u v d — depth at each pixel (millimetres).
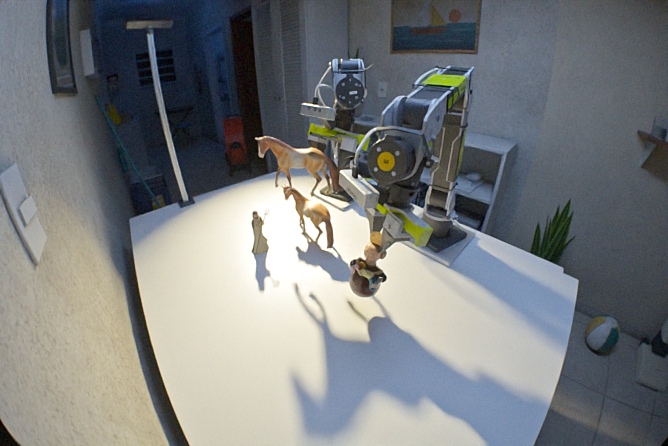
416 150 346
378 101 1870
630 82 738
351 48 1865
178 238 749
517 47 1091
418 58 1521
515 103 1210
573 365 935
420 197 1577
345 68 556
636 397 609
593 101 913
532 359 384
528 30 1015
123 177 2178
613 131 882
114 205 1048
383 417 330
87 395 175
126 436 195
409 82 1631
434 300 539
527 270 603
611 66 784
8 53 151
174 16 4176
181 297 538
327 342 455
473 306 516
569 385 848
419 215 847
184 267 631
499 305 512
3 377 56
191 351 420
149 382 416
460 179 1447
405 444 290
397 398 356
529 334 434
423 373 392
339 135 582
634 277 928
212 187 2946
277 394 363
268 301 543
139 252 677
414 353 428
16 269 147
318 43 1670
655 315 817
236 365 404
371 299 549
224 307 522
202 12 3680
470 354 416
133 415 254
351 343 452
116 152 2194
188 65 4838
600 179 996
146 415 297
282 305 534
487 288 560
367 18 1663
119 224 1005
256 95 3694
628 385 699
